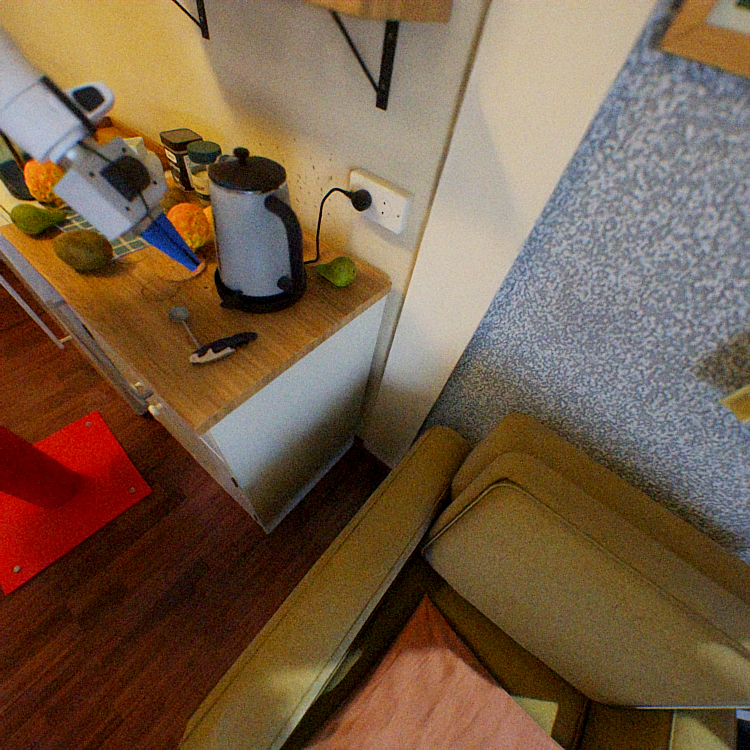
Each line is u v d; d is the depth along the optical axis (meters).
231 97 0.729
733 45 0.291
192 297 0.624
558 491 0.519
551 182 0.442
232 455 0.621
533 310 0.588
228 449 0.596
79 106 0.380
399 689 0.607
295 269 0.530
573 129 0.395
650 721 0.584
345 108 0.582
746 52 0.288
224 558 1.114
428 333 0.759
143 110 0.971
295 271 0.533
